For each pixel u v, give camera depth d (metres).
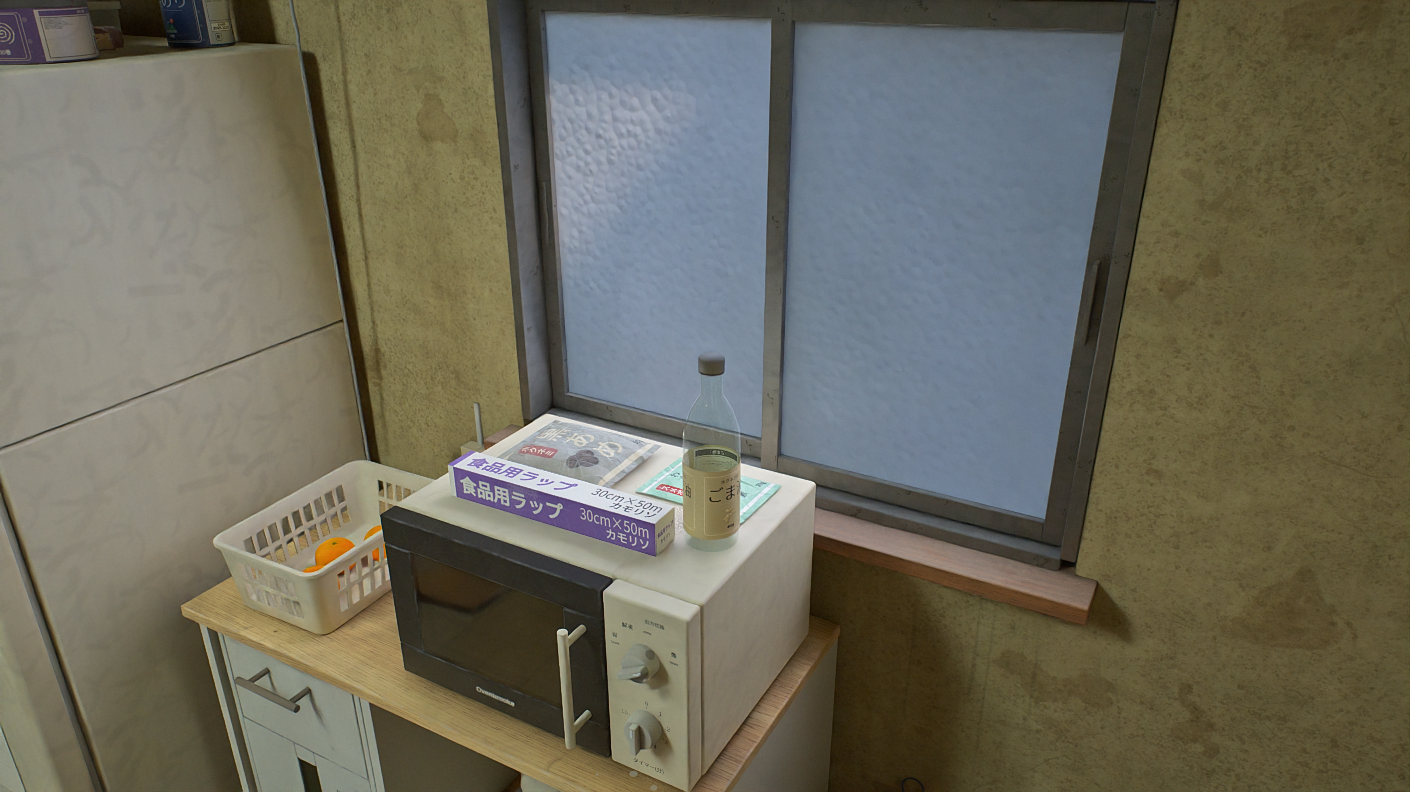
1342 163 0.974
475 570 1.198
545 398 1.673
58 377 1.337
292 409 1.691
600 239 1.531
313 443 1.746
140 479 1.472
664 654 1.089
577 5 1.389
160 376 1.467
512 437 1.448
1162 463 1.168
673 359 1.547
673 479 1.318
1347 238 0.995
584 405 1.660
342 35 1.550
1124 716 1.315
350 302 1.772
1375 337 1.015
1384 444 1.046
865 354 1.342
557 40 1.438
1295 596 1.149
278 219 1.590
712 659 1.133
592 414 1.658
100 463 1.413
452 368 1.705
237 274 1.545
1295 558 1.134
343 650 1.417
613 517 1.168
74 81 1.280
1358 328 1.019
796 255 1.338
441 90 1.494
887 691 1.497
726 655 1.168
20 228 1.259
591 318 1.598
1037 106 1.121
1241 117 1.002
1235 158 1.017
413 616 1.297
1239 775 1.265
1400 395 1.023
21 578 1.352
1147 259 1.094
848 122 1.235
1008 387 1.260
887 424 1.365
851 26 1.190
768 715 1.296
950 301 1.256
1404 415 1.027
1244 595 1.178
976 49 1.131
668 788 1.183
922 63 1.165
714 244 1.434
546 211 1.544
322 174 1.687
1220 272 1.063
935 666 1.436
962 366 1.280
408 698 1.325
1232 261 1.053
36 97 1.244
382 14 1.496
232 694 1.610
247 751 1.661
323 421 1.755
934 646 1.424
